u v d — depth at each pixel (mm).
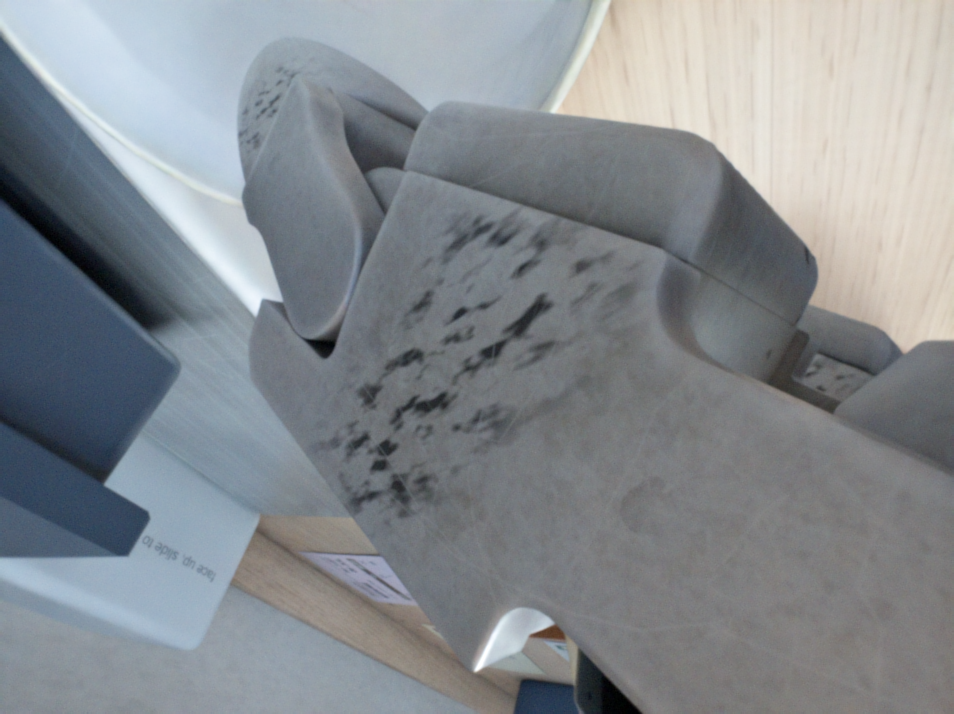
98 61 83
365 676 666
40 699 345
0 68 115
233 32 106
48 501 130
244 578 476
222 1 106
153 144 87
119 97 85
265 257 167
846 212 152
